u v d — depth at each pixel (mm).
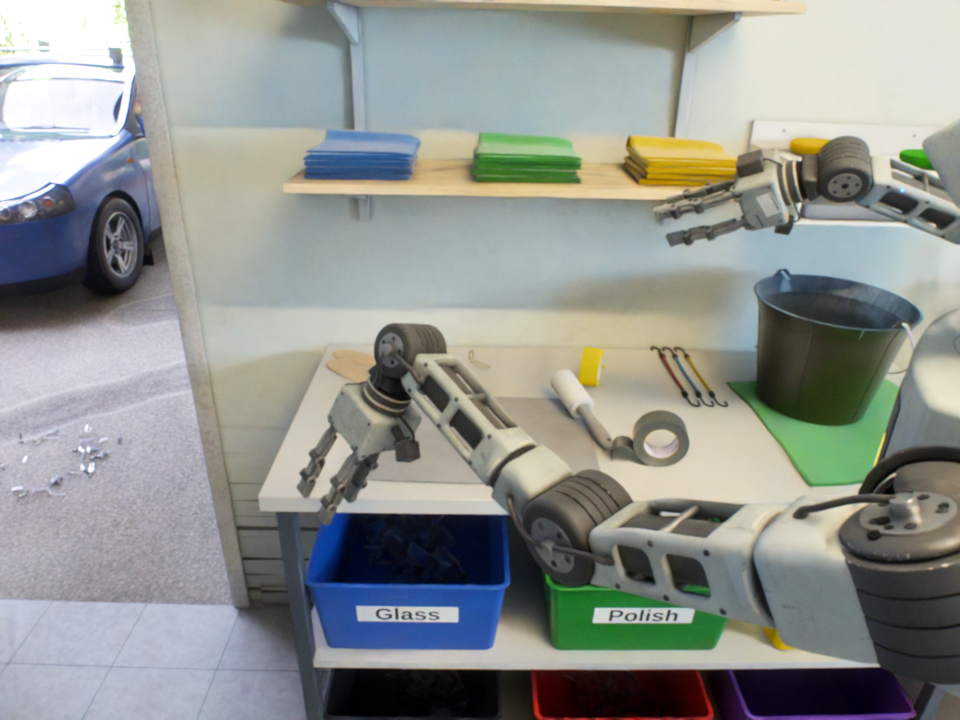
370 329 1678
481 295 1641
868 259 1608
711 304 1656
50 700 1756
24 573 2172
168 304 4357
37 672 1833
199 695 1789
